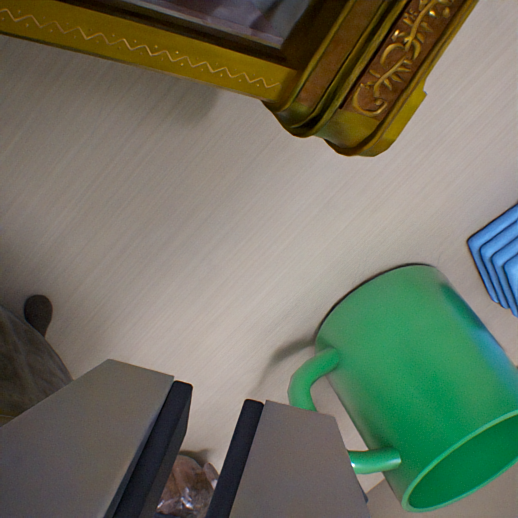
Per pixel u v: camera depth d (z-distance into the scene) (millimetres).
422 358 341
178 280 317
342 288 371
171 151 268
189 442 412
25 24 113
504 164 358
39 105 231
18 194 251
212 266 319
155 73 242
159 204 283
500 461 378
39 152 244
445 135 324
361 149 155
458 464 386
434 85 300
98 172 260
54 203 261
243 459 70
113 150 256
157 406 72
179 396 75
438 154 331
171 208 287
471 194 363
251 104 268
